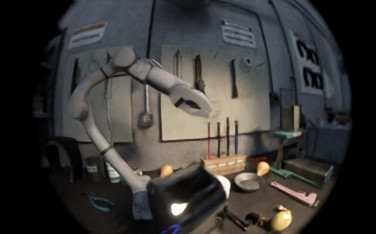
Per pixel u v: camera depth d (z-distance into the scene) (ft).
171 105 2.348
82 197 1.038
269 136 3.061
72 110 0.821
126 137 2.152
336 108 4.940
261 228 0.751
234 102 2.648
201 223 0.455
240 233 0.762
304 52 3.609
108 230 0.679
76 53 1.949
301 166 1.412
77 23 1.867
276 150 2.907
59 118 1.860
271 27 3.208
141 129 2.343
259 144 2.976
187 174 0.667
